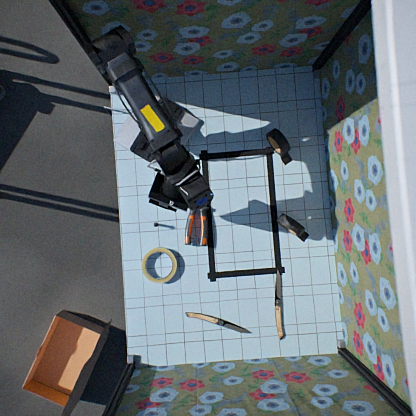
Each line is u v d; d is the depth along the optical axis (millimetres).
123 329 1941
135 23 865
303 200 1186
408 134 181
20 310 1944
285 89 1199
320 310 1174
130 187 1187
